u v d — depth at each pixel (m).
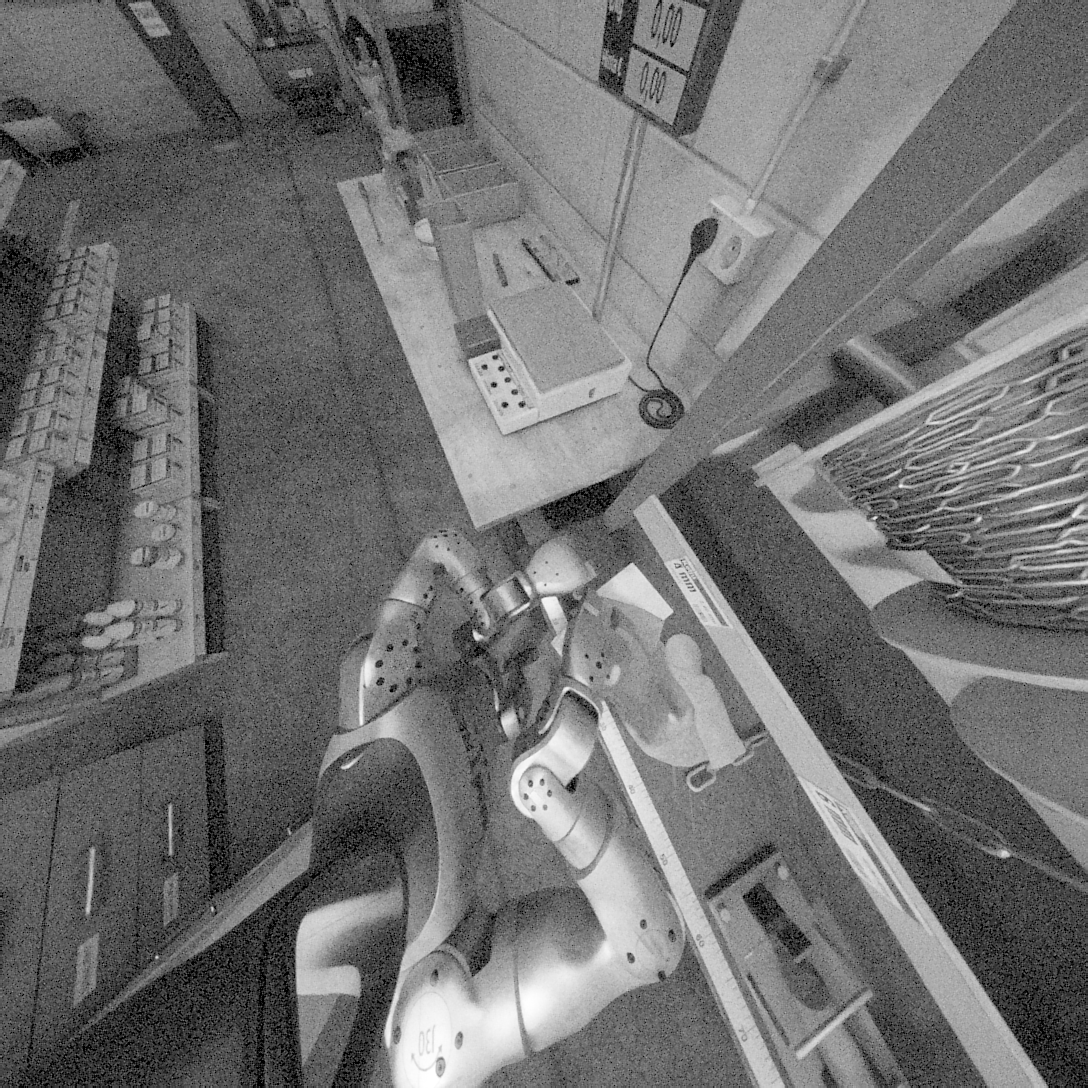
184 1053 0.075
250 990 0.085
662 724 0.380
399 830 0.200
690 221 0.497
